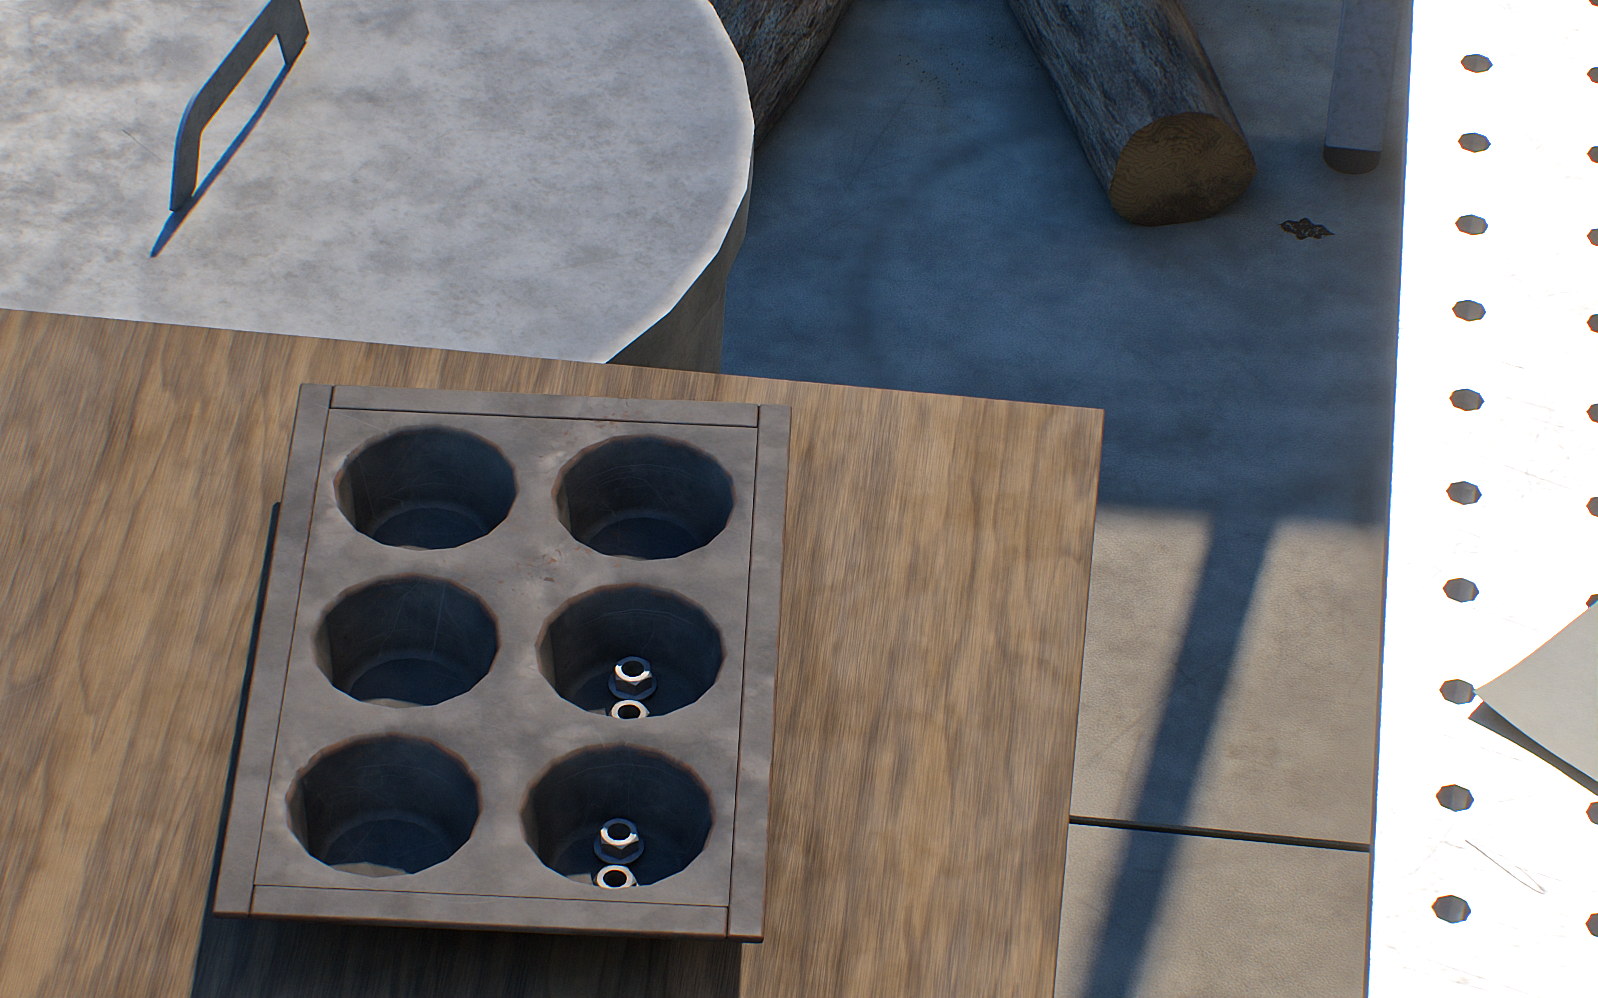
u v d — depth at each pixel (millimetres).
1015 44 3214
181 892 1645
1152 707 2761
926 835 1674
